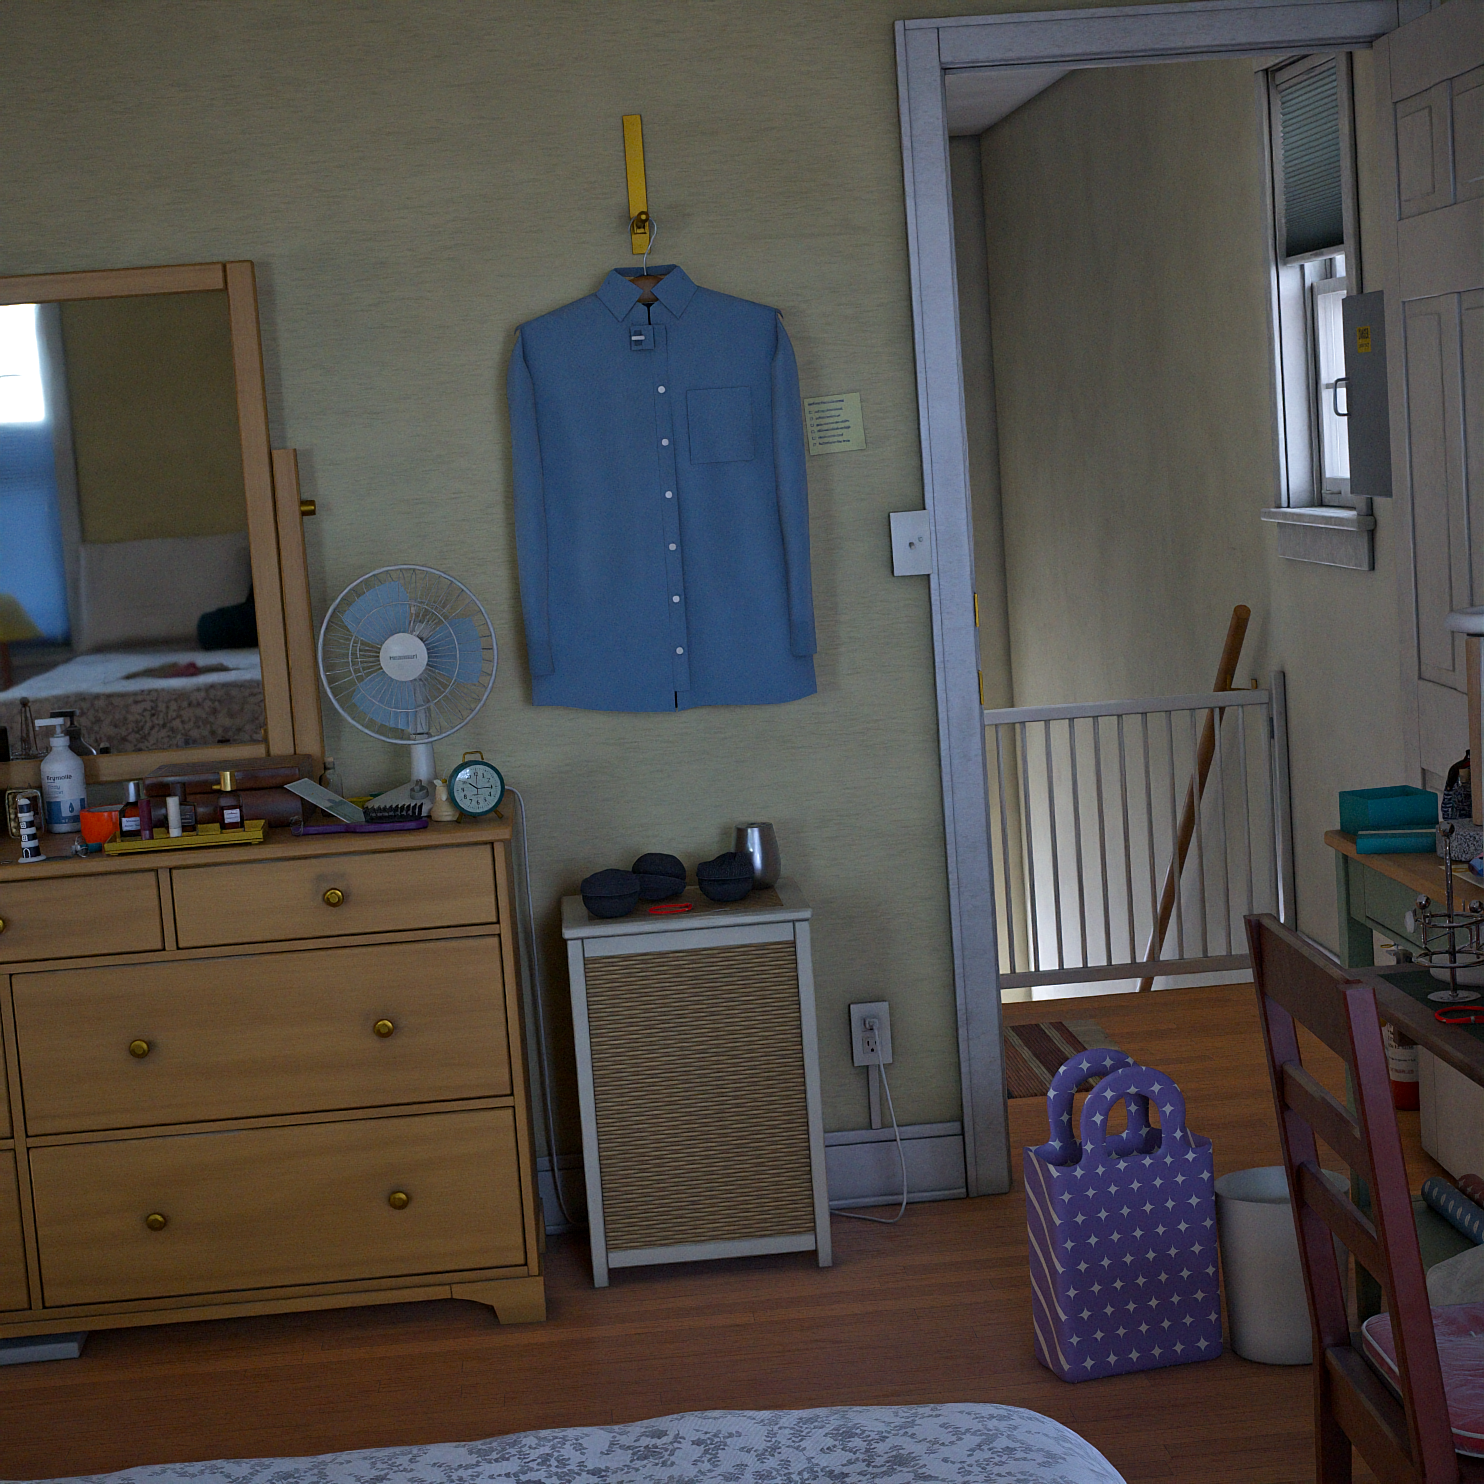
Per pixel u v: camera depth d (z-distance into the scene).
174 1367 4.478
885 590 5.015
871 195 4.938
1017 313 9.919
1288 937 2.706
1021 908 10.772
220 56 4.834
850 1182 5.110
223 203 4.861
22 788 4.792
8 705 4.854
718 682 4.870
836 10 4.900
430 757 4.732
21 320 4.786
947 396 4.965
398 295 4.898
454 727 4.670
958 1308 4.494
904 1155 5.111
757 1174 4.742
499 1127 4.545
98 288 4.782
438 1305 4.703
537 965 5.042
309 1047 4.509
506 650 4.978
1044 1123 5.610
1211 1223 4.150
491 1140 4.546
